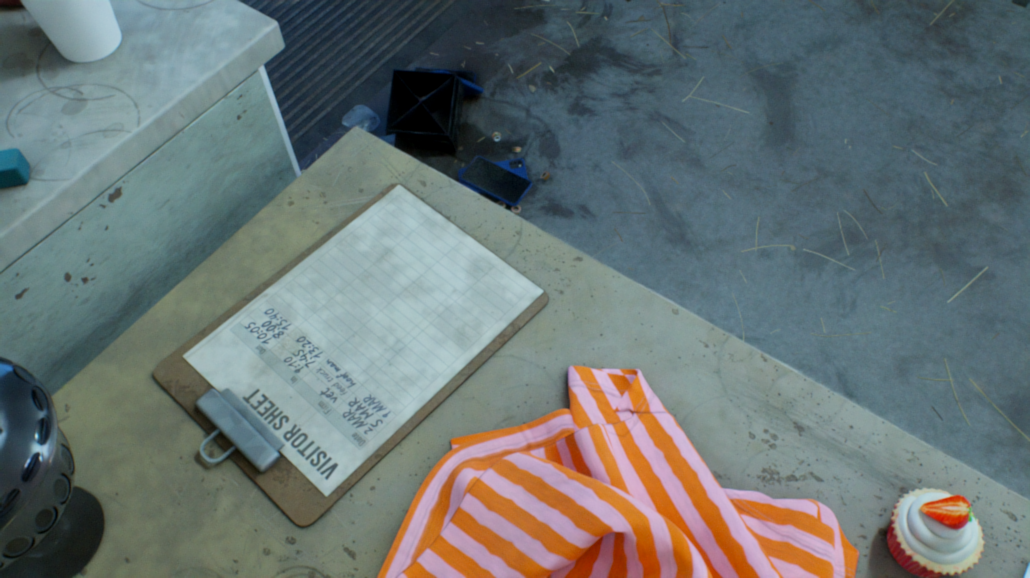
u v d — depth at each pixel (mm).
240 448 790
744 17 2235
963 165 1949
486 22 2247
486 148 2009
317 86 2125
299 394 828
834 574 727
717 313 1752
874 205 1891
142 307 942
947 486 771
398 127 1955
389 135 1811
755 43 2181
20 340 830
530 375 839
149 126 831
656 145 2003
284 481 783
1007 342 1702
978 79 2093
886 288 1776
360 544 753
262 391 831
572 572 712
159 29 898
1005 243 1830
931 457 786
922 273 1794
